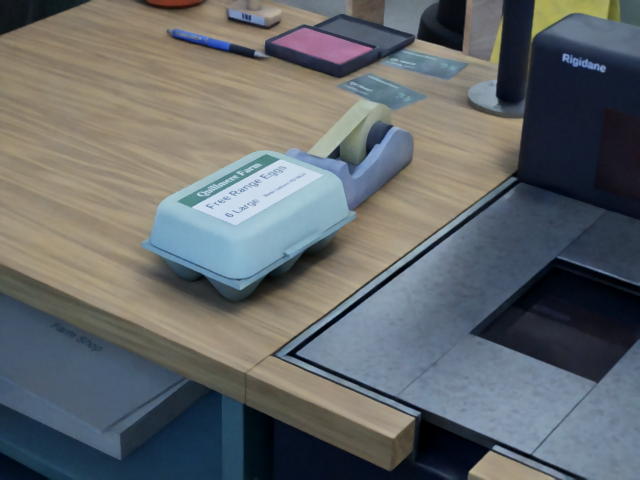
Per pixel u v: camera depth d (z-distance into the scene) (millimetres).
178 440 1321
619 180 1250
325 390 1008
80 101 1440
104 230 1204
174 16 1663
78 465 1285
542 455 949
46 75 1497
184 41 1594
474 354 1053
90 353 1381
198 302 1107
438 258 1178
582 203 1273
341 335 1071
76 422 1341
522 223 1236
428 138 1385
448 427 985
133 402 1312
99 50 1563
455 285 1140
